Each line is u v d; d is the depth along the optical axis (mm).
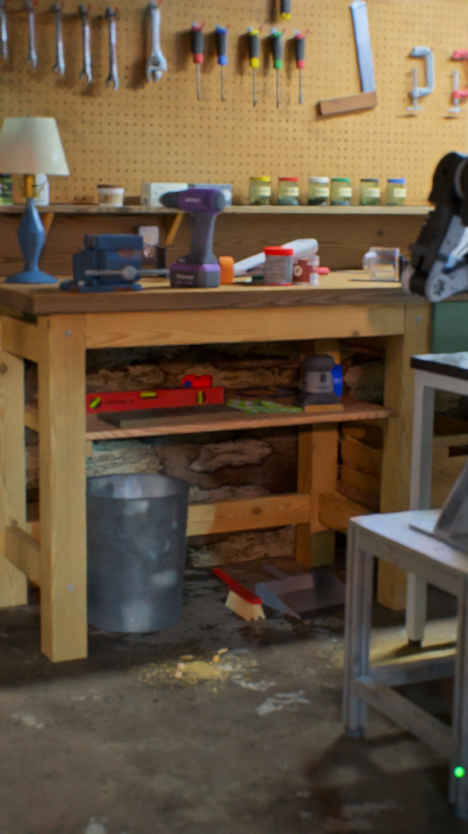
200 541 4144
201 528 3964
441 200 2678
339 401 3783
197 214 3330
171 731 2888
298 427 4229
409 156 4172
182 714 2981
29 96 3607
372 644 3454
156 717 2963
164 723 2930
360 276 3876
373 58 4060
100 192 3674
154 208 3711
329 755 2777
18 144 3336
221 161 3889
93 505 3468
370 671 2870
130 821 2478
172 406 3622
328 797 2586
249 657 3347
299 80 3927
